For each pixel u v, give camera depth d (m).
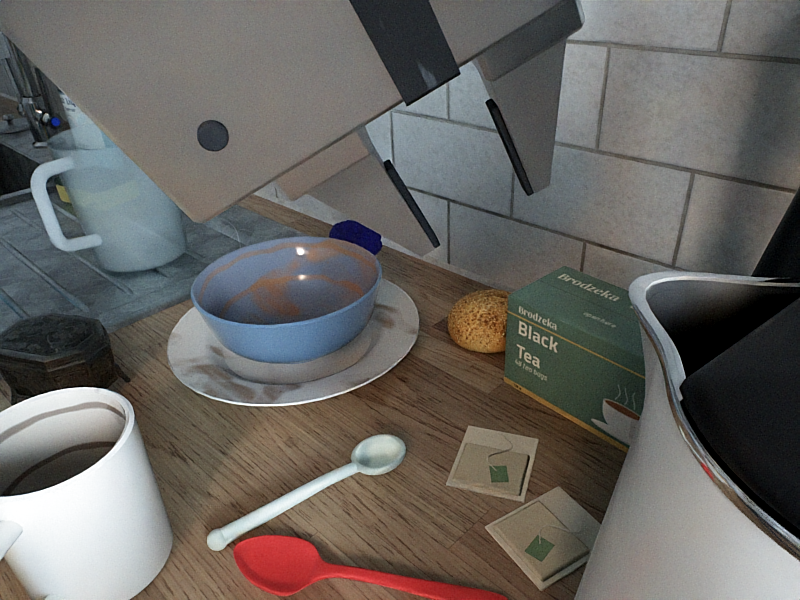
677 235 0.459
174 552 0.361
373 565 0.349
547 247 0.547
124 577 0.324
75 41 0.107
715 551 0.120
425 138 0.593
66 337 0.454
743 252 0.431
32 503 0.277
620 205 0.481
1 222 0.813
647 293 0.176
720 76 0.395
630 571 0.151
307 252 0.564
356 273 0.547
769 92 0.380
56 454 0.353
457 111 0.553
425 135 0.592
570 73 0.464
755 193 0.409
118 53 0.110
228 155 0.128
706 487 0.122
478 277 0.620
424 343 0.532
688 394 0.128
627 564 0.153
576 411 0.433
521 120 0.162
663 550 0.135
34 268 0.688
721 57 0.390
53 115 1.022
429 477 0.402
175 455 0.429
